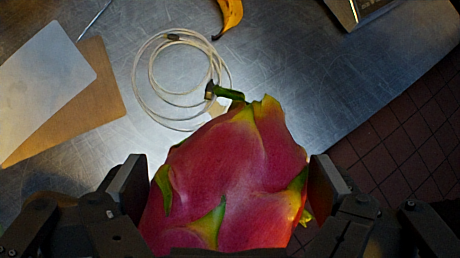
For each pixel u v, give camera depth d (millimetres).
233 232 126
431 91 1640
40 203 97
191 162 140
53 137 470
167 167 136
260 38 554
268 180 136
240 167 134
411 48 597
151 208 140
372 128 1536
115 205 102
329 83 552
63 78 491
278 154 144
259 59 545
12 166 451
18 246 77
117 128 489
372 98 558
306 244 1371
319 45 567
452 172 1549
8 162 449
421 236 86
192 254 85
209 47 526
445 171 1544
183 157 145
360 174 1475
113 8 533
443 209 1197
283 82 541
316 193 136
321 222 127
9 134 459
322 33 574
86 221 93
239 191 130
